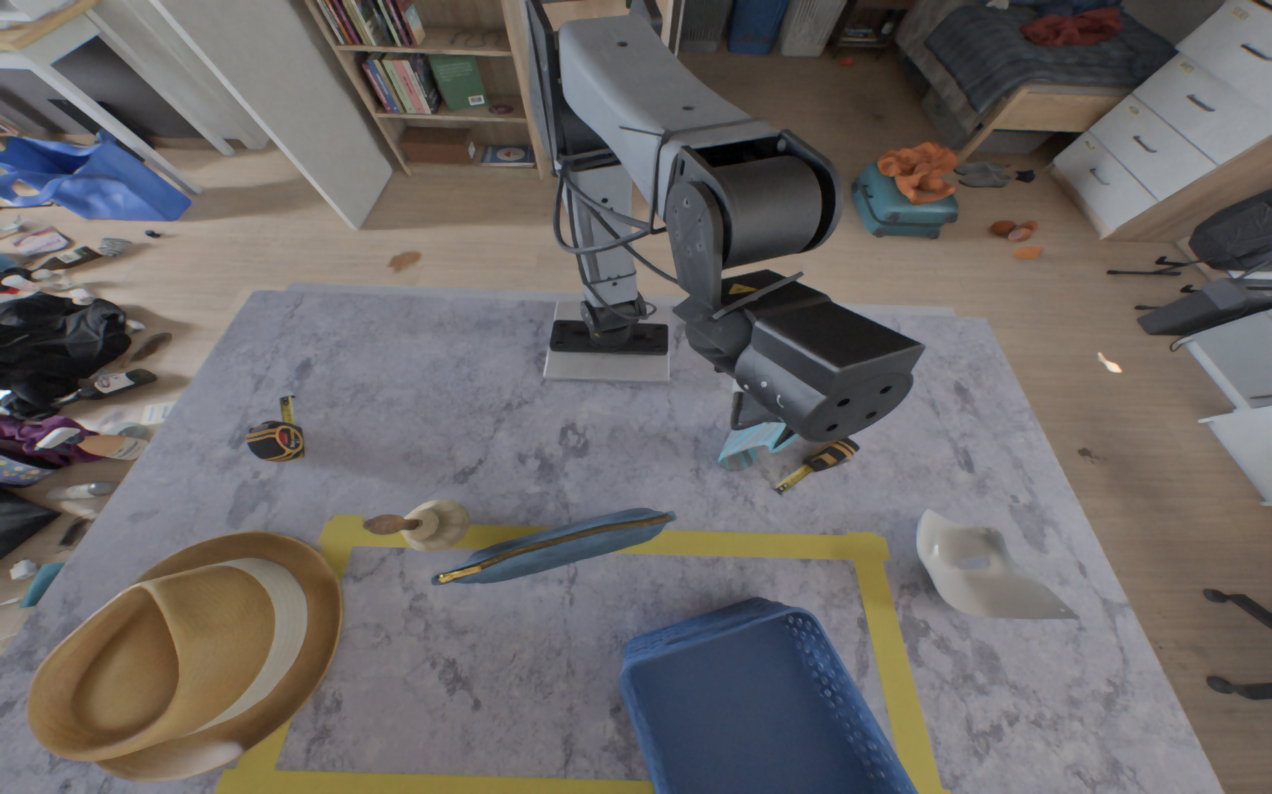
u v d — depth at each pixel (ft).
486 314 2.307
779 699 1.449
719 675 1.478
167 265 6.149
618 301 1.655
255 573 1.509
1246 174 5.750
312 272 6.167
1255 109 5.312
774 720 1.419
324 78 5.700
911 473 1.909
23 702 1.397
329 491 1.786
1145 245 7.069
